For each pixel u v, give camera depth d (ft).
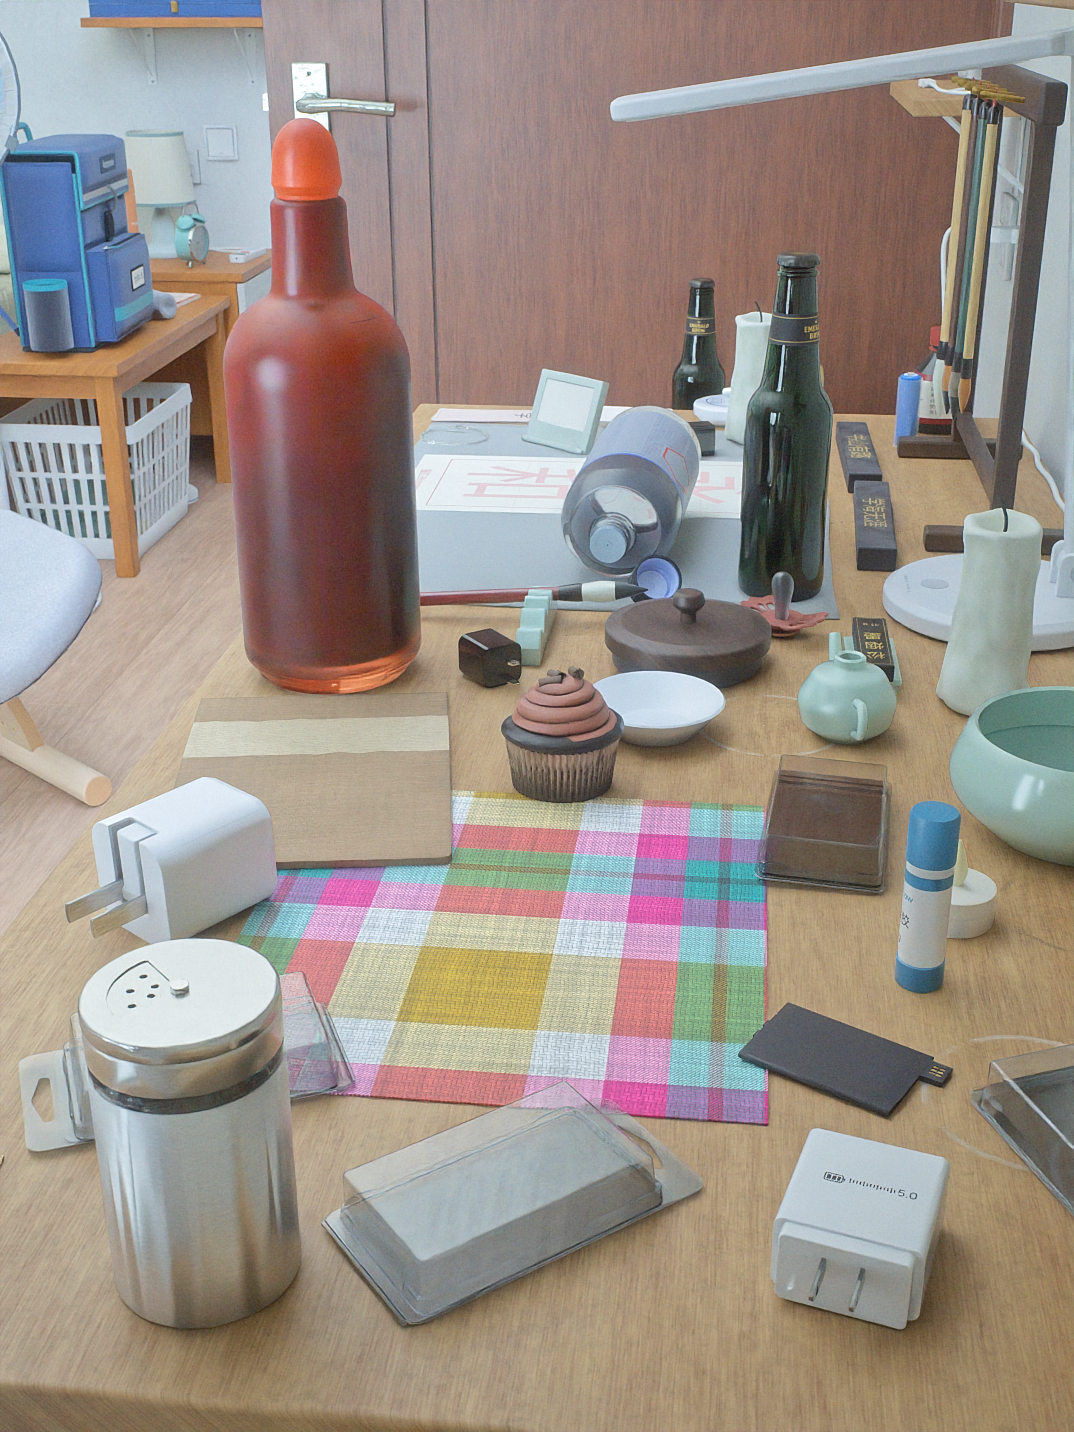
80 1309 1.806
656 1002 2.334
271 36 7.013
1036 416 5.464
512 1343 1.759
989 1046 2.242
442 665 3.486
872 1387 1.703
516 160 7.063
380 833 2.767
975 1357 1.739
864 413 7.265
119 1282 1.804
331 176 3.043
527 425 5.307
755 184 6.955
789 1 6.657
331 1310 1.803
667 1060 2.209
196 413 13.628
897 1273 1.741
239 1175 1.719
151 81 13.904
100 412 11.008
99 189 11.052
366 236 7.288
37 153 10.625
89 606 7.742
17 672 7.519
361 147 7.139
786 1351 1.747
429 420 5.401
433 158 7.112
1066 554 3.640
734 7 6.697
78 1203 1.962
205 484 13.562
